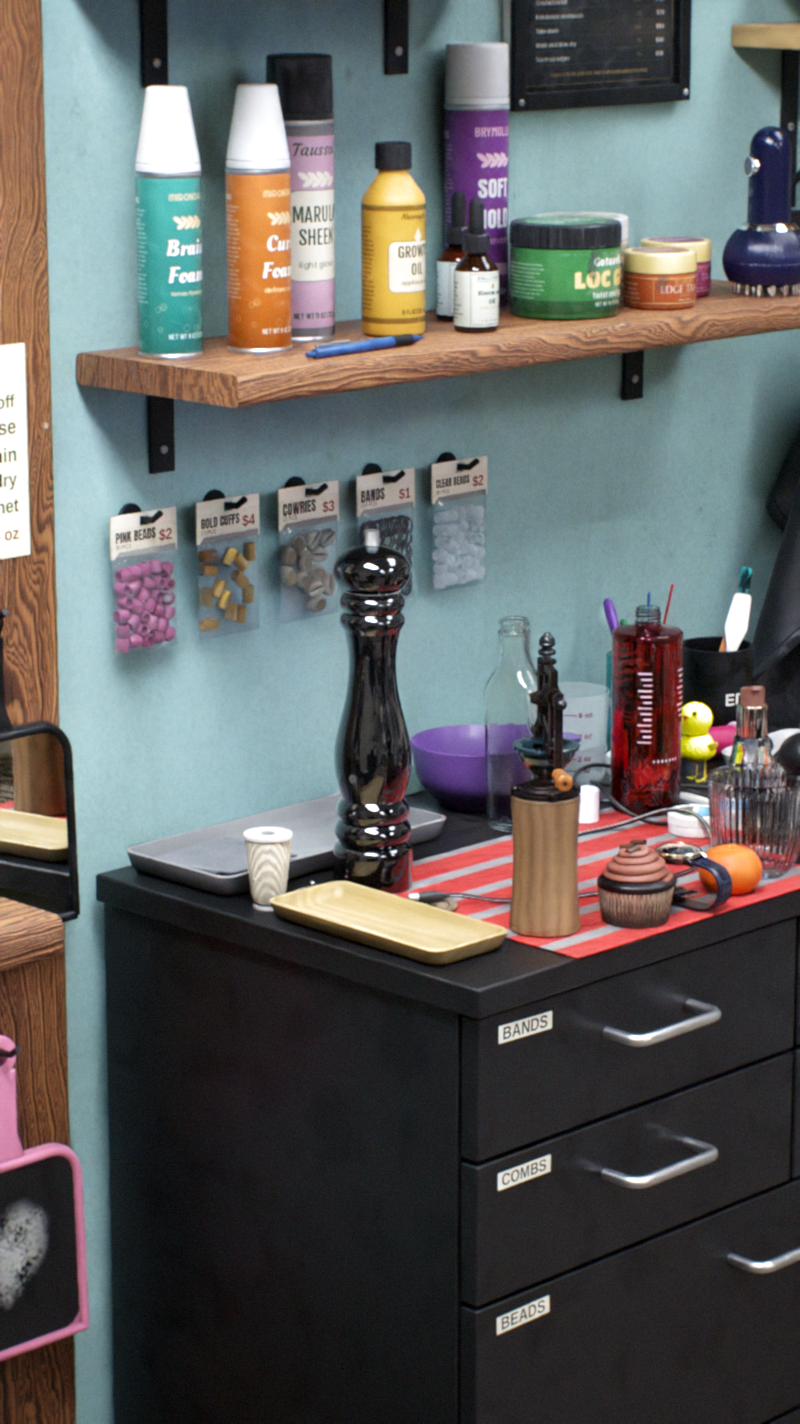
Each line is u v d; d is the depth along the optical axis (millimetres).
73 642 2908
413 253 2929
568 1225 2769
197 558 2992
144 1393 3023
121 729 2962
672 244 3205
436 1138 2703
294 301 2904
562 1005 2719
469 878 2923
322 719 3132
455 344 2901
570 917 2761
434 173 3118
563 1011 2721
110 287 2873
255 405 3010
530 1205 2731
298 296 2902
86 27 2810
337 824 2885
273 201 2816
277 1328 2879
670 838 3045
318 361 2799
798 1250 2934
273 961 2806
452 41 3107
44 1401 2963
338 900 2851
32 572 2803
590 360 3307
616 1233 2814
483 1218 2694
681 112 3341
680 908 2837
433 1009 2681
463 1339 2722
